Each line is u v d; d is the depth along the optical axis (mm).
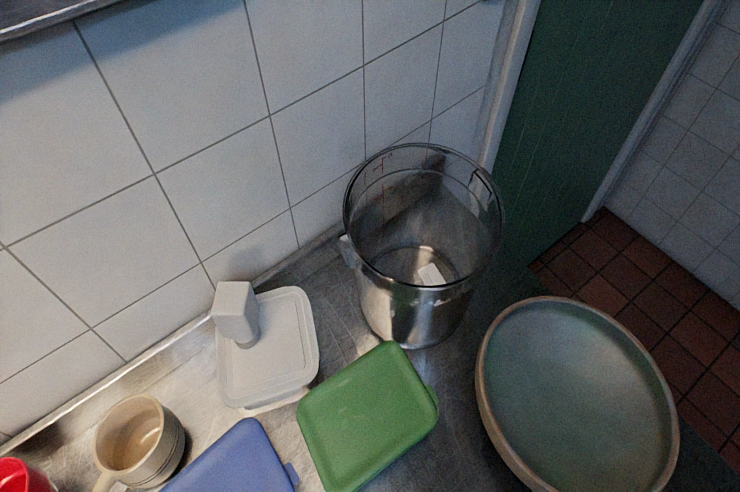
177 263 571
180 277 590
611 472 555
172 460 566
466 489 576
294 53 495
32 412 572
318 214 697
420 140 757
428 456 598
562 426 606
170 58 416
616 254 1855
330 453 535
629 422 585
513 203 1275
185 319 647
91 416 622
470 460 594
